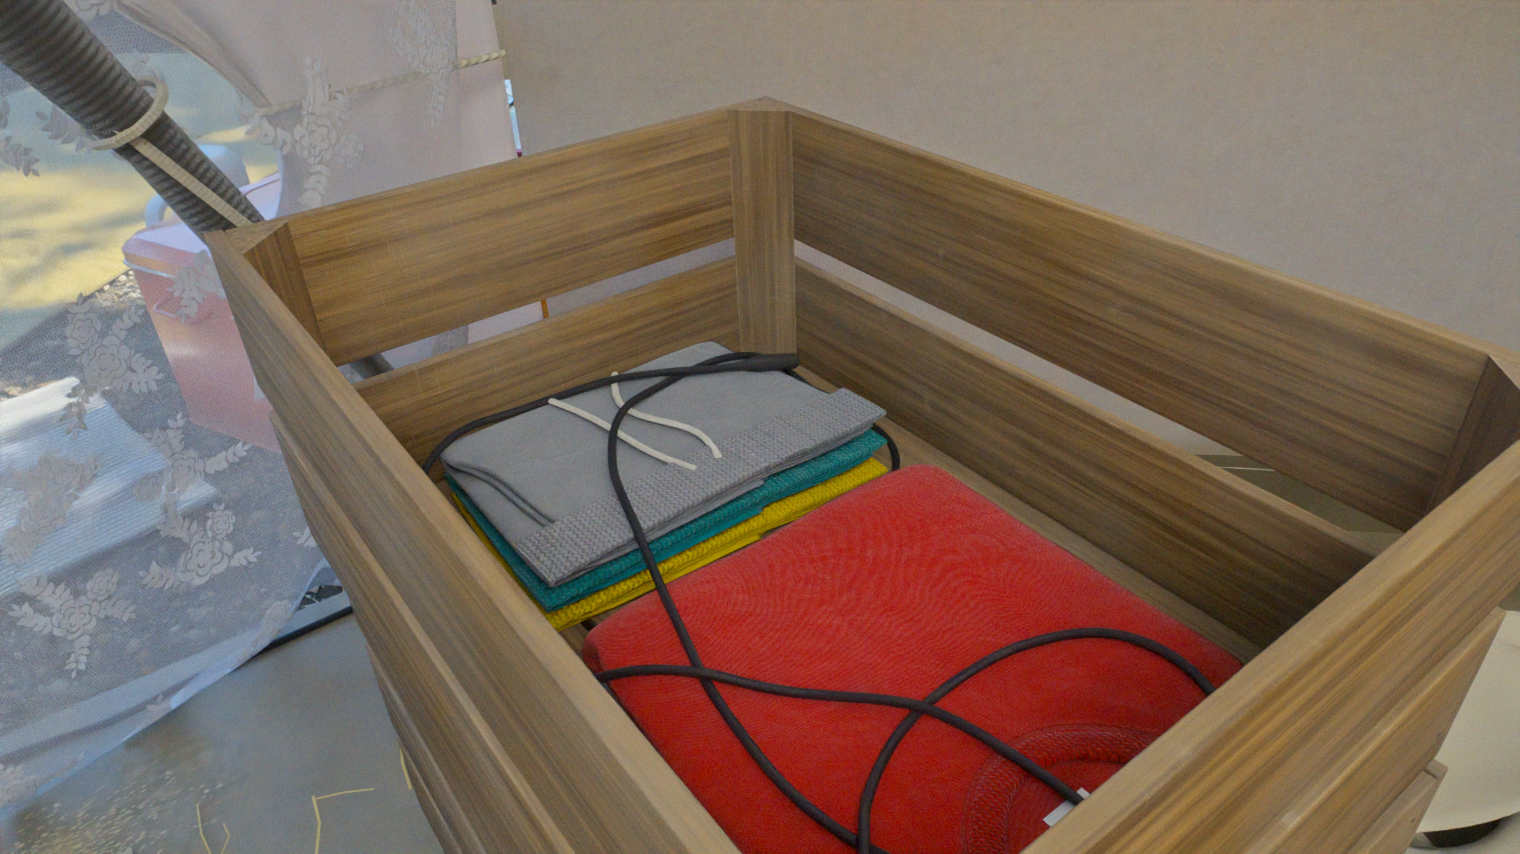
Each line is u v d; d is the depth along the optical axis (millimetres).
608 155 636
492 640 308
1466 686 440
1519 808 601
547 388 683
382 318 592
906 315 658
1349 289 876
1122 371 528
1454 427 405
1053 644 482
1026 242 549
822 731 445
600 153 632
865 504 566
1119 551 575
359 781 805
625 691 459
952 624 497
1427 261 856
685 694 458
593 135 885
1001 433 619
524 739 323
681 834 224
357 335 587
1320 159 820
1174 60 790
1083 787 423
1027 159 846
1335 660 281
